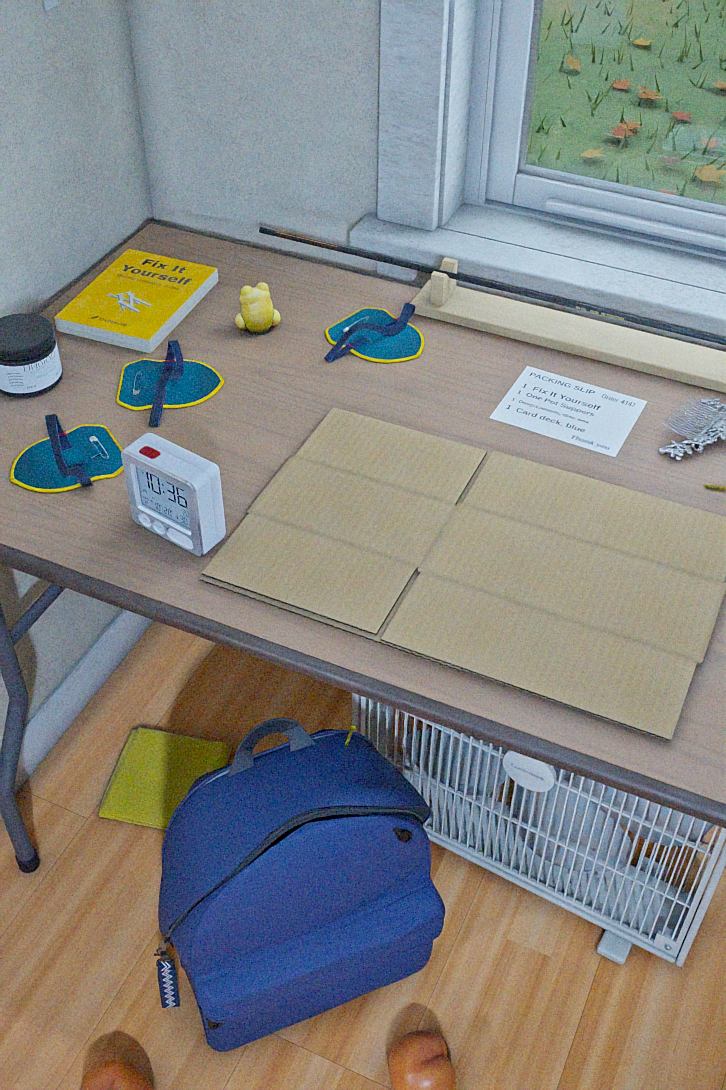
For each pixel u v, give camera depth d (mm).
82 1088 1390
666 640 996
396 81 1349
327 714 1875
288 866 1256
